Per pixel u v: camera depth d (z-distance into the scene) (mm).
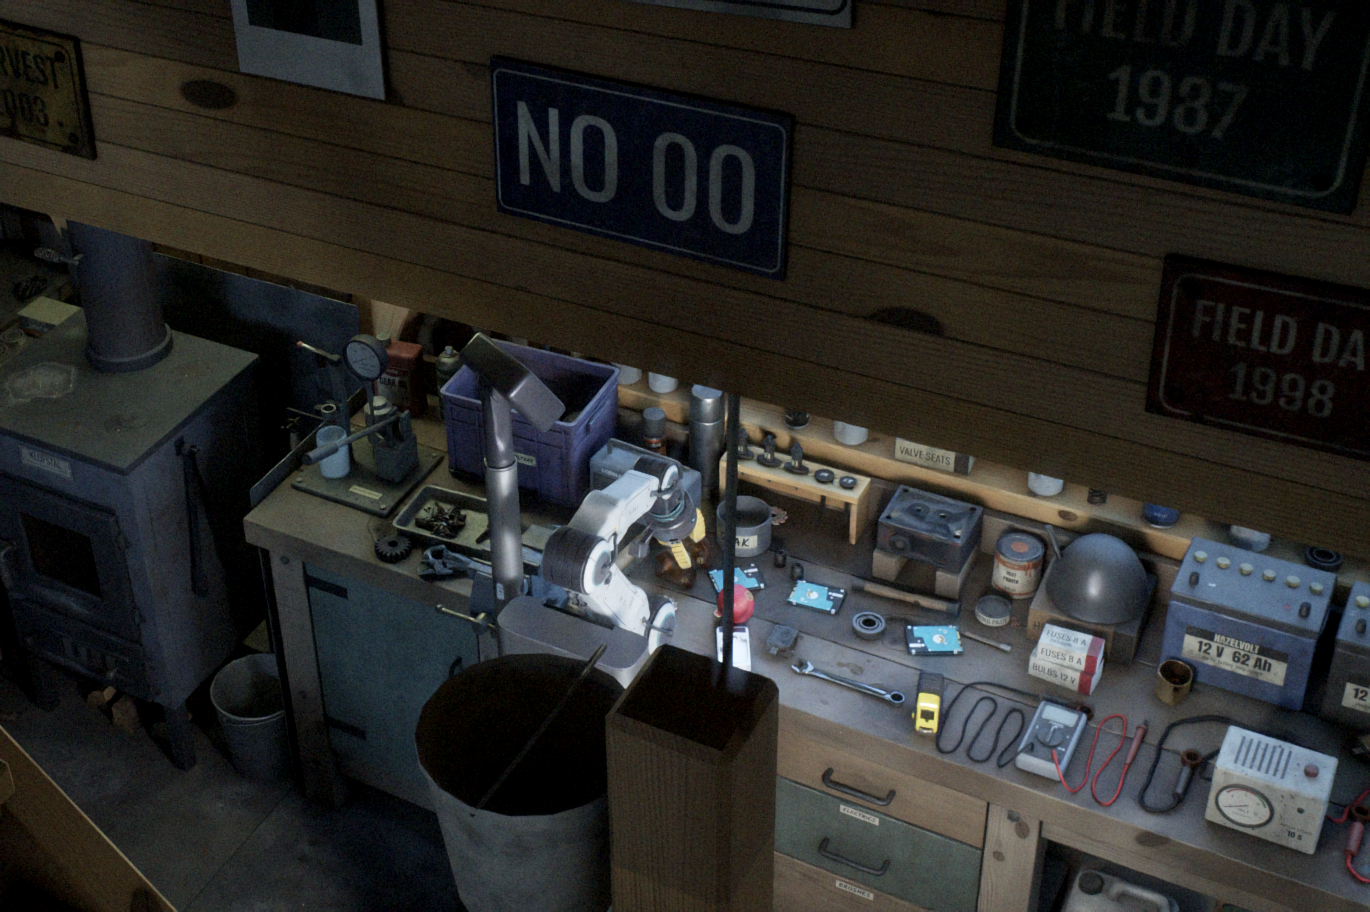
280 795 4526
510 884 1481
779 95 1079
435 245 1279
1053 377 1073
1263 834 3091
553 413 2896
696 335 1197
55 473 4266
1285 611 3286
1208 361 1011
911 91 1033
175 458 4259
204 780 4587
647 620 3083
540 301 1254
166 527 4290
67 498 4297
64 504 4273
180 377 4362
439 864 4310
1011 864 3390
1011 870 3397
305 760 4436
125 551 4275
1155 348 1024
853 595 3693
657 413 3981
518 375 2840
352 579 4013
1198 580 3359
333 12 1218
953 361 1103
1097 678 3426
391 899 4234
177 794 4554
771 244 1127
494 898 1503
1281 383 995
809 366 1162
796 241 1121
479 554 3862
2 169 1490
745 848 1403
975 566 3739
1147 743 3308
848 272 1113
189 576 4414
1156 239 999
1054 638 3424
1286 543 3517
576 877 1481
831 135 1074
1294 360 985
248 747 4488
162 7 1308
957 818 3411
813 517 3908
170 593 4358
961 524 3641
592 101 1146
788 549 3827
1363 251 943
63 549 4698
